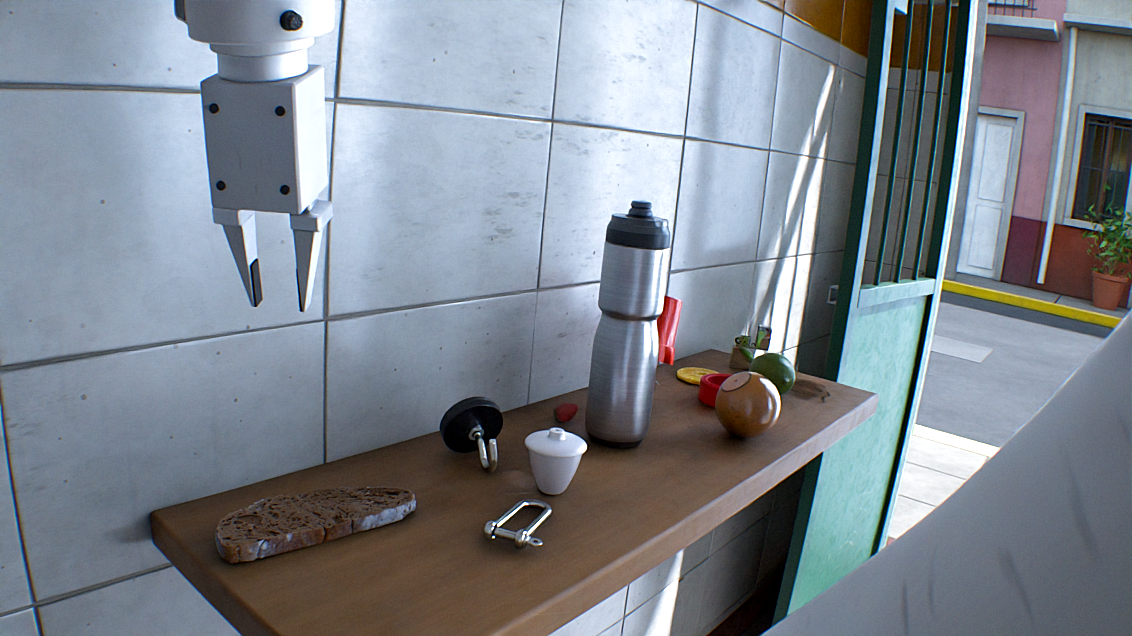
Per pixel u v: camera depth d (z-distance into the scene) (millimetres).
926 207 1560
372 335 772
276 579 543
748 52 1247
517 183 888
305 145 453
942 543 130
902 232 1503
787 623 160
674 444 893
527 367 974
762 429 906
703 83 1155
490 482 751
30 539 528
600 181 1008
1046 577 100
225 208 462
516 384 965
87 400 552
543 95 889
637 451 863
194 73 566
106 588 588
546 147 913
